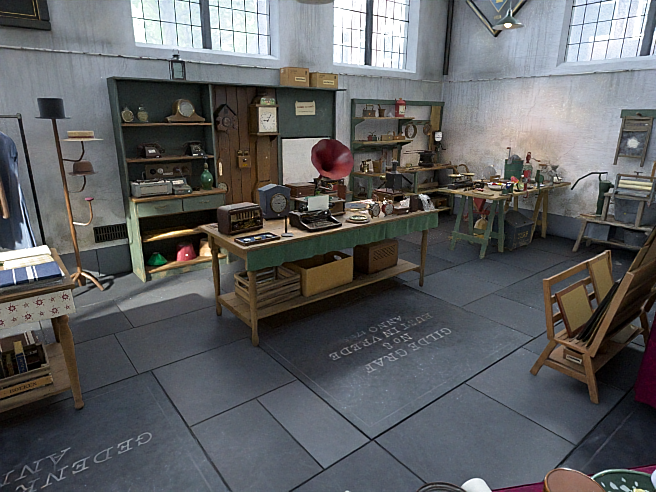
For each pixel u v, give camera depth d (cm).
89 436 217.3
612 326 259.7
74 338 311.8
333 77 516.2
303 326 331.5
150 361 283.5
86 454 205.8
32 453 206.2
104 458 203.5
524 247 534.4
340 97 562.0
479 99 638.8
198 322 336.9
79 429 222.0
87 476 193.3
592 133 528.3
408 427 225.0
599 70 510.6
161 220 450.3
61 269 234.2
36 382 220.3
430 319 344.2
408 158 672.3
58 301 212.5
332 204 341.3
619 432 222.4
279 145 518.0
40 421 227.6
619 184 465.3
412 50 634.6
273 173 518.1
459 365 281.1
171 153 440.6
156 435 218.2
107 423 226.5
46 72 363.2
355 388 256.7
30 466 198.6
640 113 484.4
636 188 453.6
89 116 390.4
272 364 281.0
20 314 203.2
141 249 405.4
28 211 378.4
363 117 558.6
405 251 515.6
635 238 475.8
